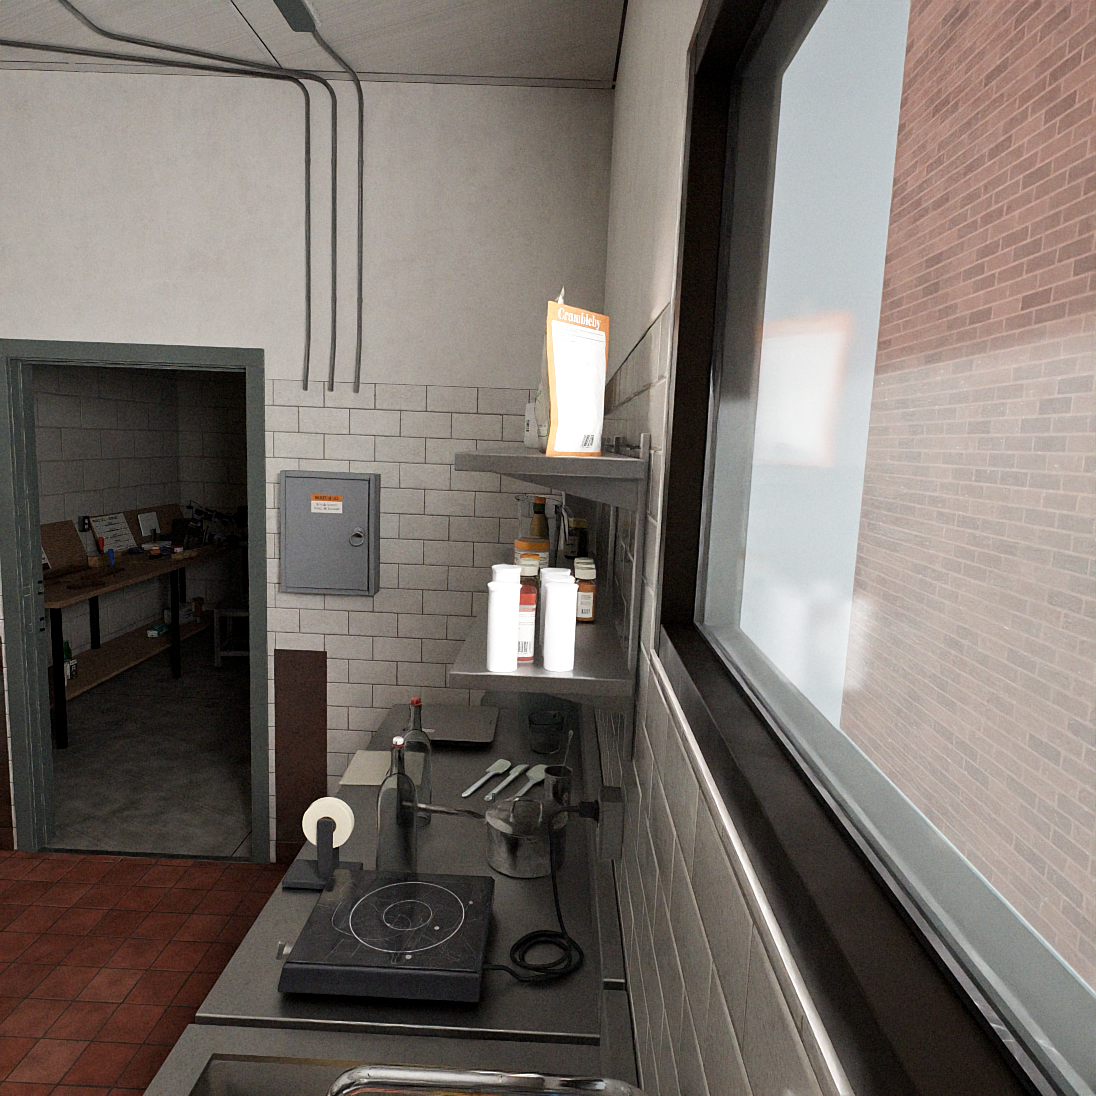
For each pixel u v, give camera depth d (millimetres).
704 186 962
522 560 1621
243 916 2903
